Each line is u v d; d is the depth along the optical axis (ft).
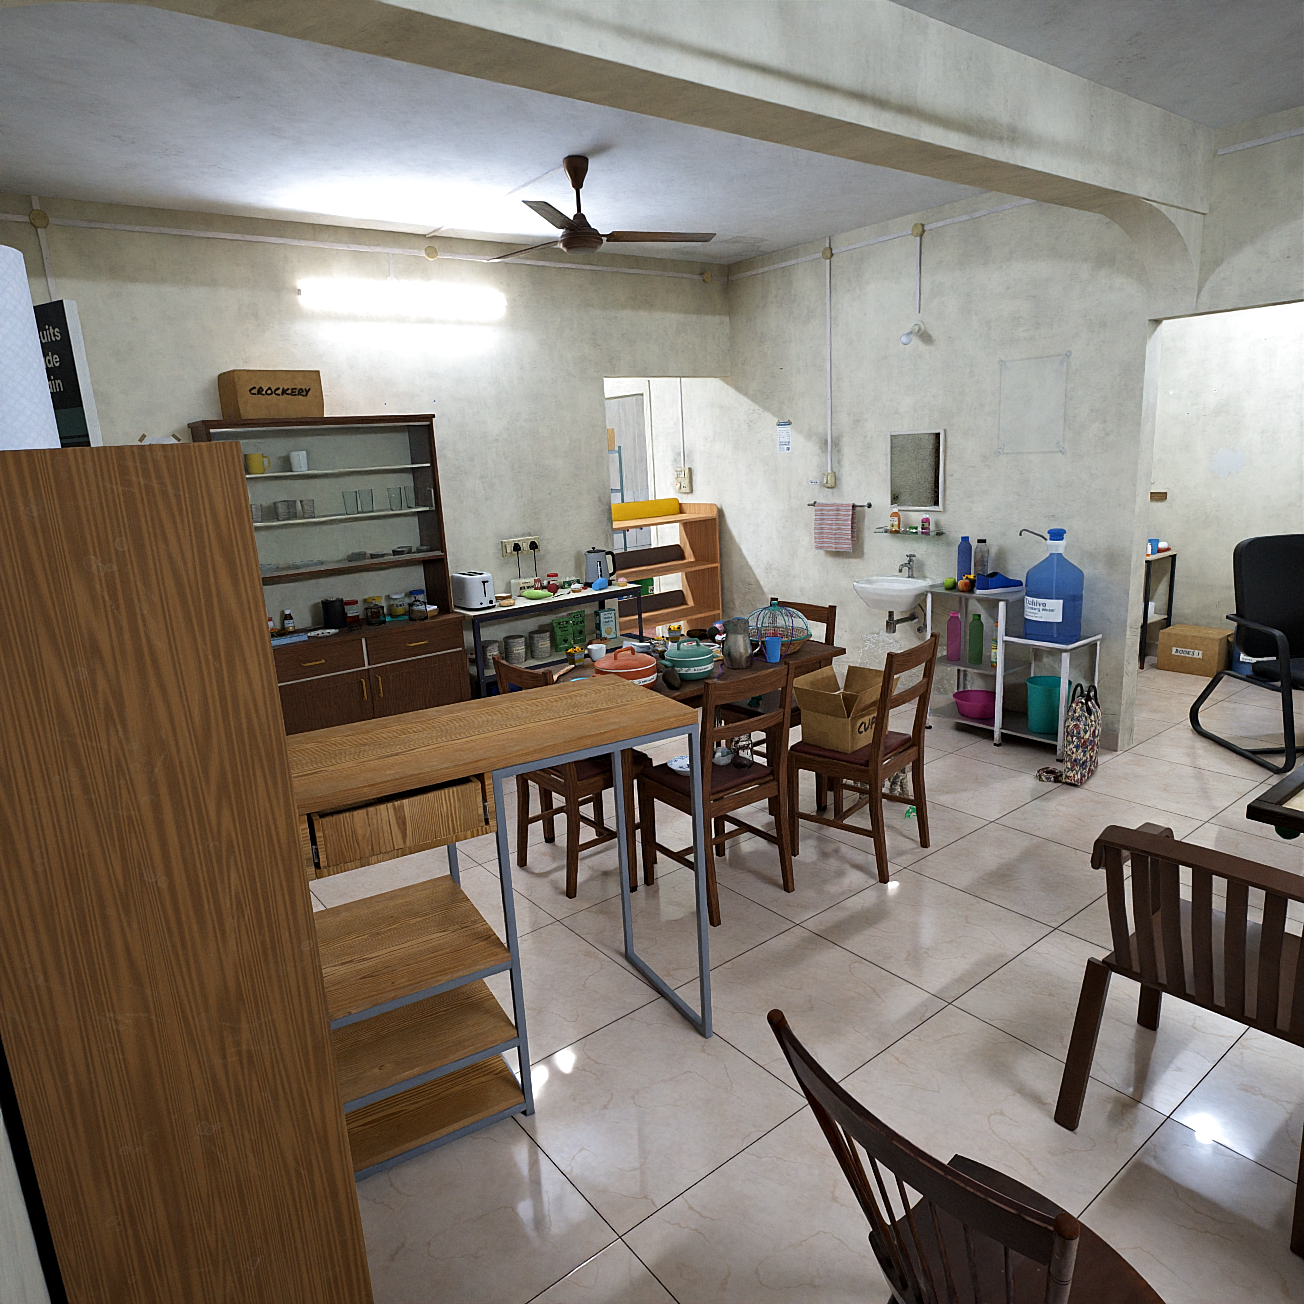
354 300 15.135
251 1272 3.268
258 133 10.460
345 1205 3.465
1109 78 10.236
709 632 13.499
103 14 7.545
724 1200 6.592
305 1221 3.371
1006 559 15.947
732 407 20.685
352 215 14.212
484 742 7.131
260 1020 3.150
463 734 7.364
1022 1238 3.240
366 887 11.704
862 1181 4.115
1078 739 13.360
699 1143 7.139
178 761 2.860
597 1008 8.922
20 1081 2.719
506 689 11.463
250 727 2.982
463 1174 6.963
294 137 10.654
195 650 2.843
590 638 18.738
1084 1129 7.062
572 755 7.136
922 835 11.902
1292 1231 5.935
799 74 7.544
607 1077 7.941
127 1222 2.973
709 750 9.844
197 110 9.685
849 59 7.874
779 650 12.096
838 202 15.098
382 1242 6.401
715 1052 8.186
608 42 6.399
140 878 2.842
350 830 6.347
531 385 17.427
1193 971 6.686
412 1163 7.100
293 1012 3.220
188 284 13.596
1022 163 9.674
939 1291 4.348
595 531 18.860
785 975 9.292
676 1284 5.957
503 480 17.357
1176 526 19.844
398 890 8.295
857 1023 8.476
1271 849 11.366
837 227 16.944
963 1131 7.110
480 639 15.938
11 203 12.165
